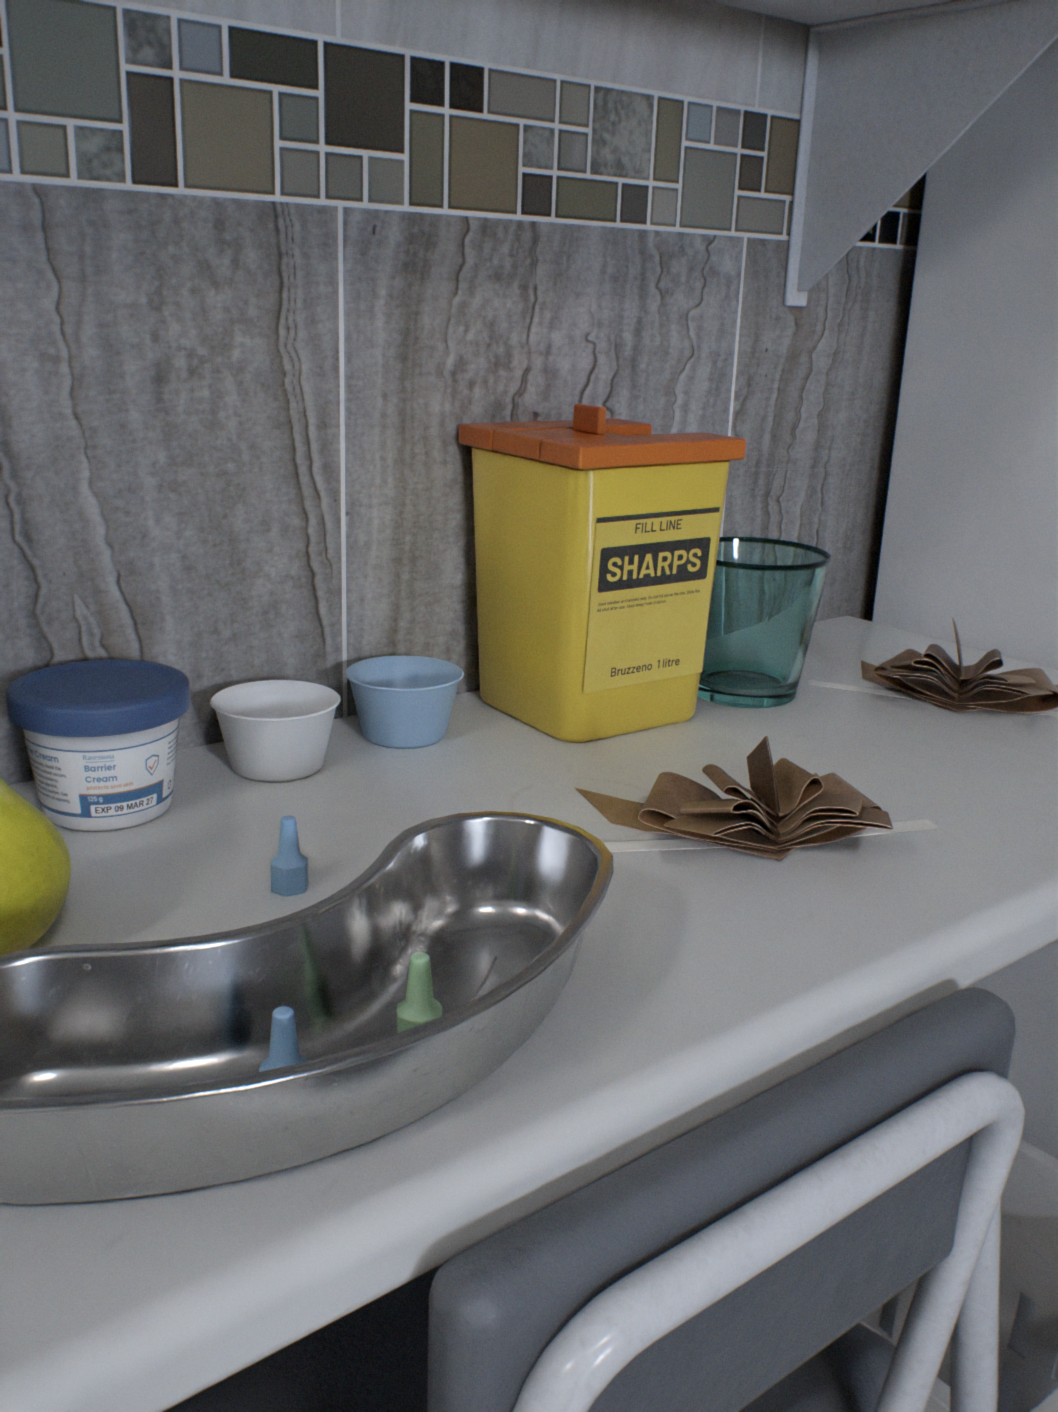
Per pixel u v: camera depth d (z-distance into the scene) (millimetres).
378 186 651
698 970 465
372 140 642
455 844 485
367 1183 349
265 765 618
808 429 910
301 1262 325
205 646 658
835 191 823
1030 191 836
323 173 631
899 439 945
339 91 624
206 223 601
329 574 693
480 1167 360
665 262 785
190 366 614
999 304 866
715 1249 360
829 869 551
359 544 700
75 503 597
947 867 557
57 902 448
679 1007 440
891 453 978
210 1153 332
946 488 921
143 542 622
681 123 764
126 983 383
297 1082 332
